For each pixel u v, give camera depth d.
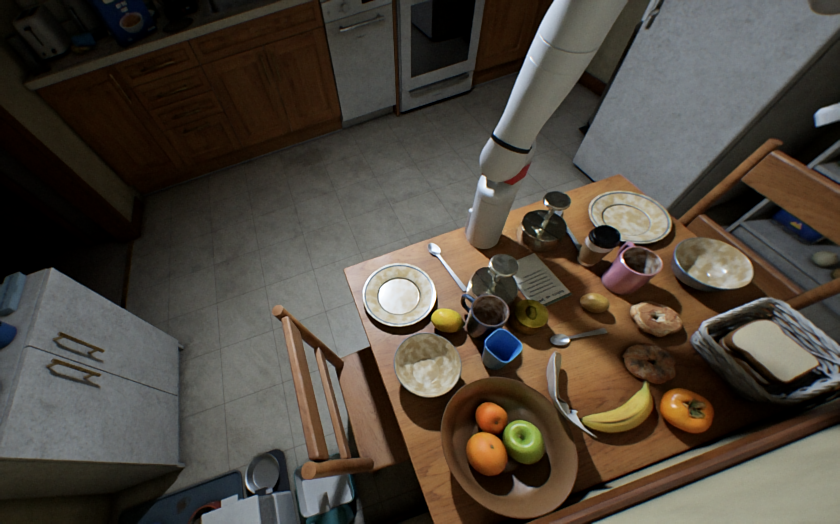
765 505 0.295
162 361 1.481
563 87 0.491
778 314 0.653
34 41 1.717
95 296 1.219
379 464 0.908
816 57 0.952
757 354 0.608
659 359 0.661
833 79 1.067
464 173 2.101
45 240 2.220
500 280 0.750
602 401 0.657
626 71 1.471
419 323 0.807
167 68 1.851
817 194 0.689
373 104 2.395
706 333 0.635
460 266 0.876
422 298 0.832
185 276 2.002
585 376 0.687
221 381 1.600
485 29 2.206
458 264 0.880
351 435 1.381
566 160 2.026
